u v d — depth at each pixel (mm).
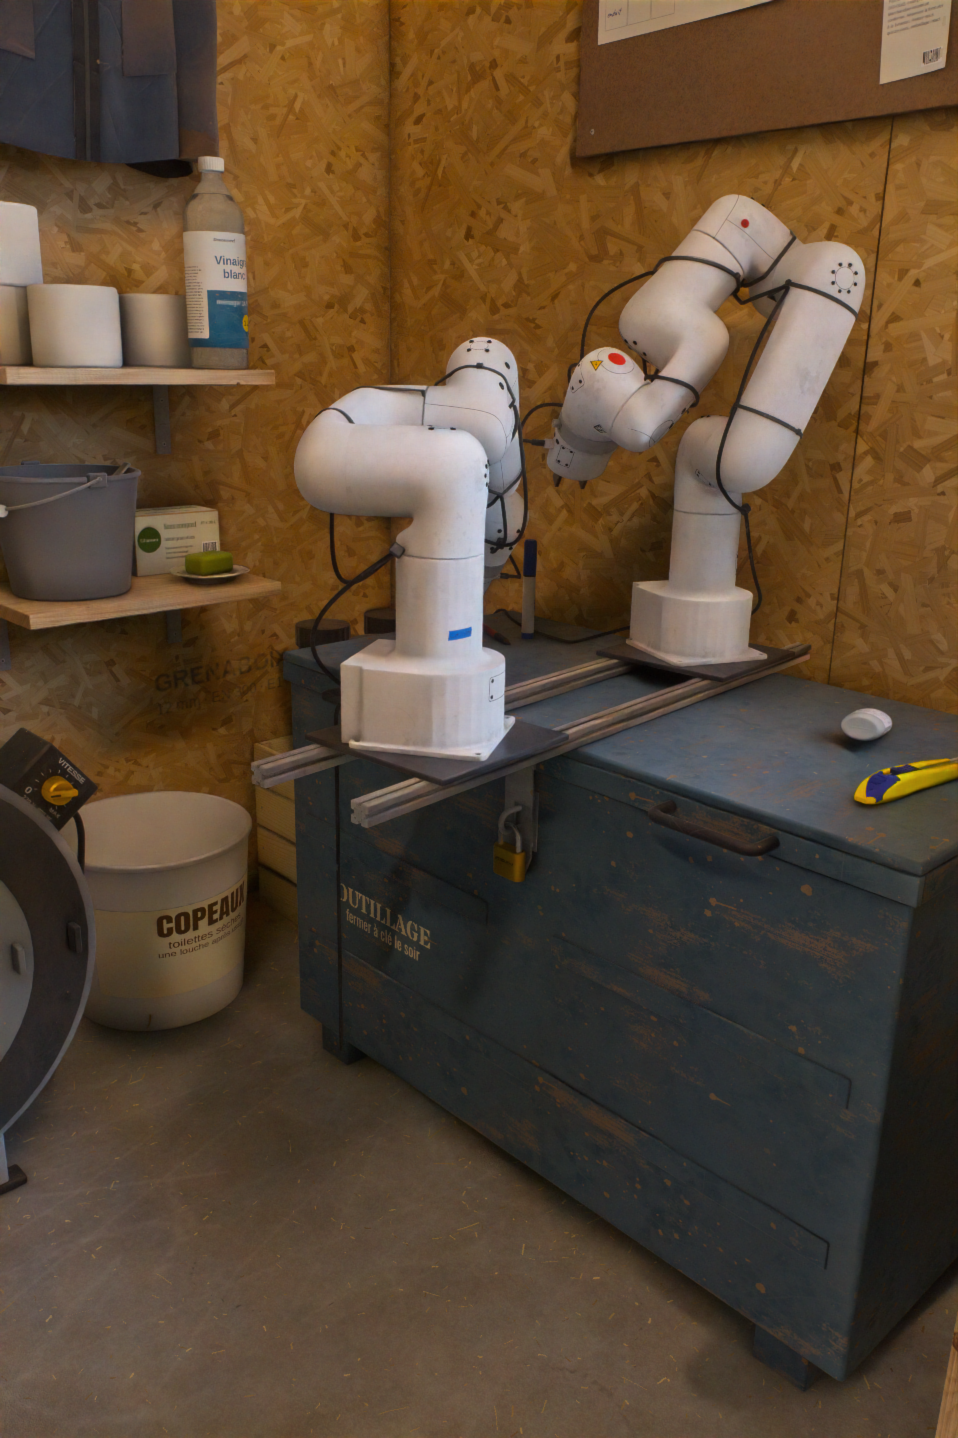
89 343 1446
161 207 1708
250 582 1704
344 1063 1612
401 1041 1481
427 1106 1526
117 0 1490
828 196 1416
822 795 1040
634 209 1623
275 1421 1072
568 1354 1151
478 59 1777
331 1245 1285
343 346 1983
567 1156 1285
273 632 2019
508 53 1733
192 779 1974
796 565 1544
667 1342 1168
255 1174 1393
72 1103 1516
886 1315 1104
